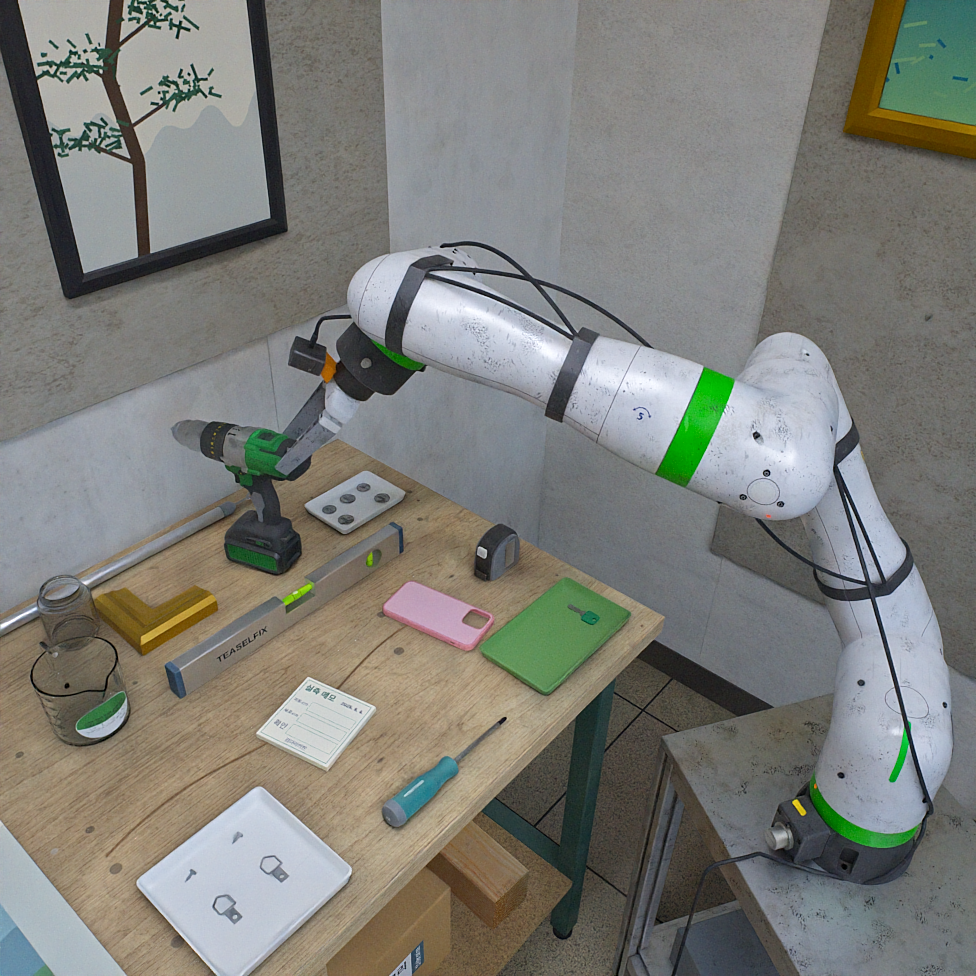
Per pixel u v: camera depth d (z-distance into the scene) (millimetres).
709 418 882
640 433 900
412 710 1139
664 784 1324
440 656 1216
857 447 1077
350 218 1461
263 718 1121
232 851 970
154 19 1082
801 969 1037
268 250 1362
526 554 1396
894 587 1116
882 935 1072
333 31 1294
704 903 1835
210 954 879
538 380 927
